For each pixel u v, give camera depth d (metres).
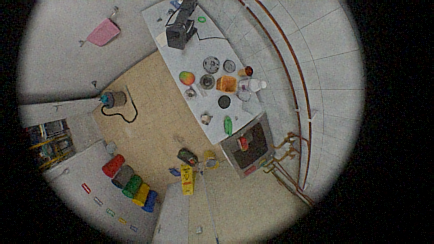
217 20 0.602
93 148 1.025
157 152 1.416
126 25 0.692
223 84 0.595
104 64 0.943
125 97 1.442
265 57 0.392
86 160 0.737
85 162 0.695
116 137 1.425
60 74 0.440
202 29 0.623
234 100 0.591
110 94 1.105
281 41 0.256
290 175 0.333
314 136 0.178
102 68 0.974
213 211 0.500
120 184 0.927
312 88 0.183
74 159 0.545
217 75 0.602
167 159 1.406
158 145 1.427
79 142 1.377
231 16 0.450
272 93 0.447
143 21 0.784
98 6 0.342
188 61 0.607
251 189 0.589
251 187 0.616
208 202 0.615
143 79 1.502
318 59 0.133
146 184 1.321
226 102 0.552
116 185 0.859
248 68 0.521
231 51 0.612
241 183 0.754
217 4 0.477
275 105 0.450
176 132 1.446
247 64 0.581
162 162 1.400
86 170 0.614
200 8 0.638
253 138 0.809
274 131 0.524
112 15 0.457
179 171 1.385
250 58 0.519
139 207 0.808
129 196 0.848
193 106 0.589
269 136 0.569
